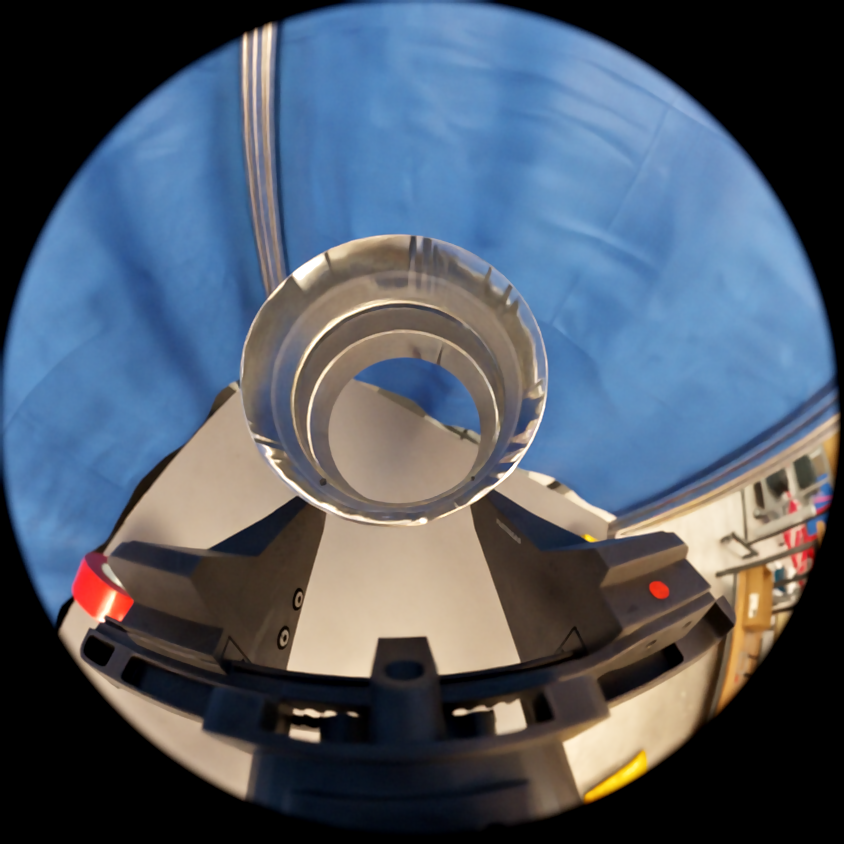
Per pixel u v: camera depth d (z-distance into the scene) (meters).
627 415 0.324
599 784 0.533
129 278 0.212
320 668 0.290
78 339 0.181
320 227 0.330
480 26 0.101
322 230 0.333
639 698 0.823
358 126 0.205
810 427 0.136
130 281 0.215
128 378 0.265
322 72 0.165
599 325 0.266
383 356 0.247
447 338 0.198
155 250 0.234
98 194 0.126
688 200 0.136
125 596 0.194
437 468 0.476
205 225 0.266
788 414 0.174
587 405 0.336
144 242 0.214
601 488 0.439
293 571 0.083
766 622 0.767
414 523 0.081
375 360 0.249
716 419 0.243
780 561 1.329
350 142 0.222
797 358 0.138
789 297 0.120
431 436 0.506
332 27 0.120
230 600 0.051
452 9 0.091
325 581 0.356
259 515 0.384
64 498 0.209
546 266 0.255
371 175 0.246
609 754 0.655
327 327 0.145
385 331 0.209
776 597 0.972
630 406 0.311
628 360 0.265
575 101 0.124
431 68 0.143
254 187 0.277
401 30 0.115
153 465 0.375
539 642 0.066
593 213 0.196
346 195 0.275
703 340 0.207
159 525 0.335
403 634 0.335
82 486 0.240
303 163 0.266
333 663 0.297
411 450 0.485
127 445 0.310
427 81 0.154
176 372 0.343
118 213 0.161
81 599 0.157
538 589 0.069
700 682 0.828
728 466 0.250
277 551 0.074
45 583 0.169
